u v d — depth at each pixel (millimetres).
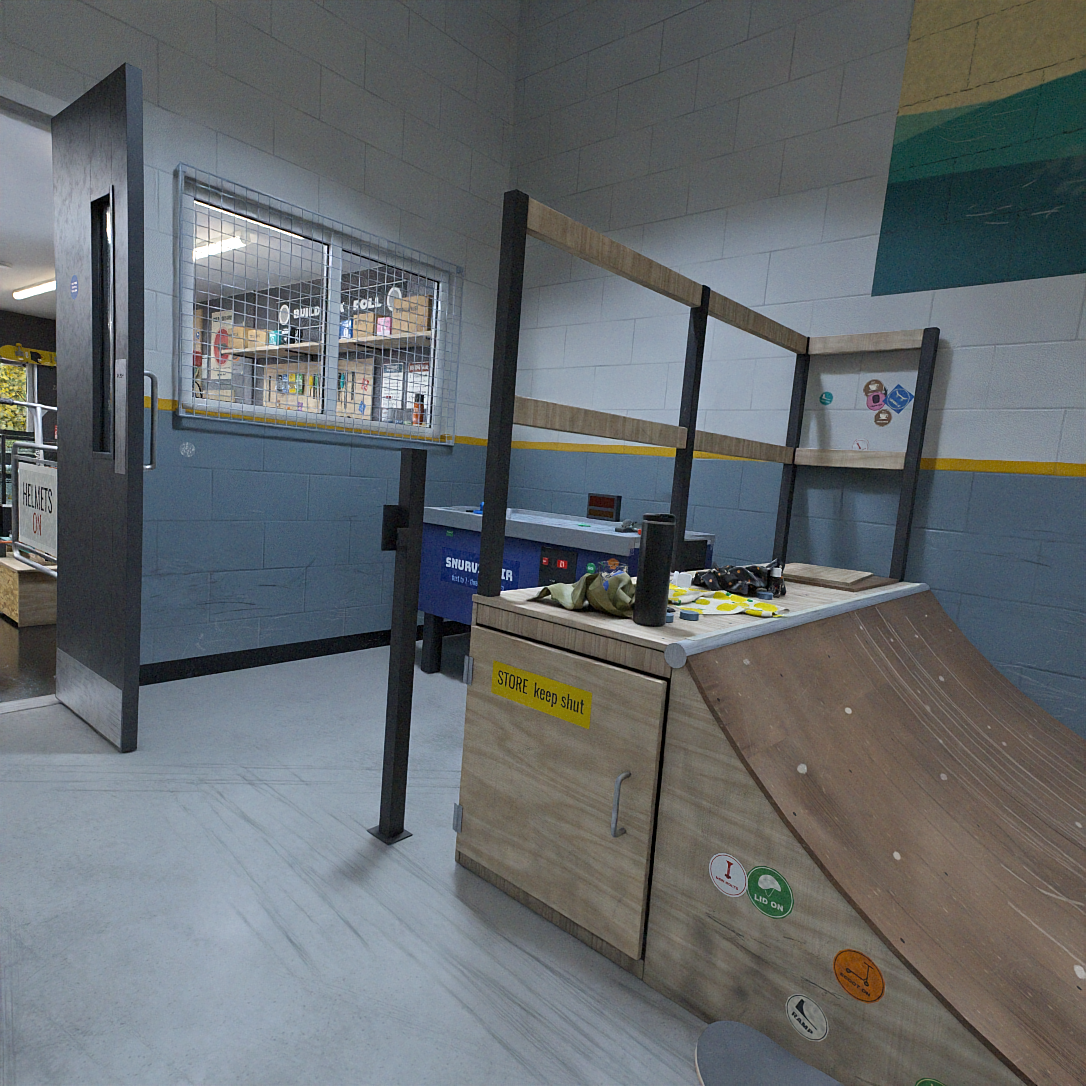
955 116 2664
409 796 2183
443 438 4029
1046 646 2524
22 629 3700
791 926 1262
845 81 2910
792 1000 1266
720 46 3256
